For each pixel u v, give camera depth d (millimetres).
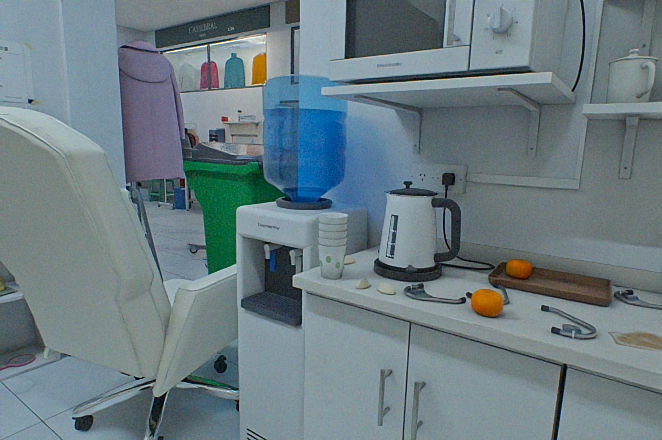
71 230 1172
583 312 869
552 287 1010
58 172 1059
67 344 1487
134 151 3148
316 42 1492
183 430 1719
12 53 2122
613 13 992
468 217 1257
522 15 763
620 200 1032
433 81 868
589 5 1017
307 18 1500
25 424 1727
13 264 1404
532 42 771
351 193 1489
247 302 1375
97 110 2455
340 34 989
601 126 1035
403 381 946
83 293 1306
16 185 1167
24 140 1043
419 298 907
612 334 767
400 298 919
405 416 956
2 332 2233
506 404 816
